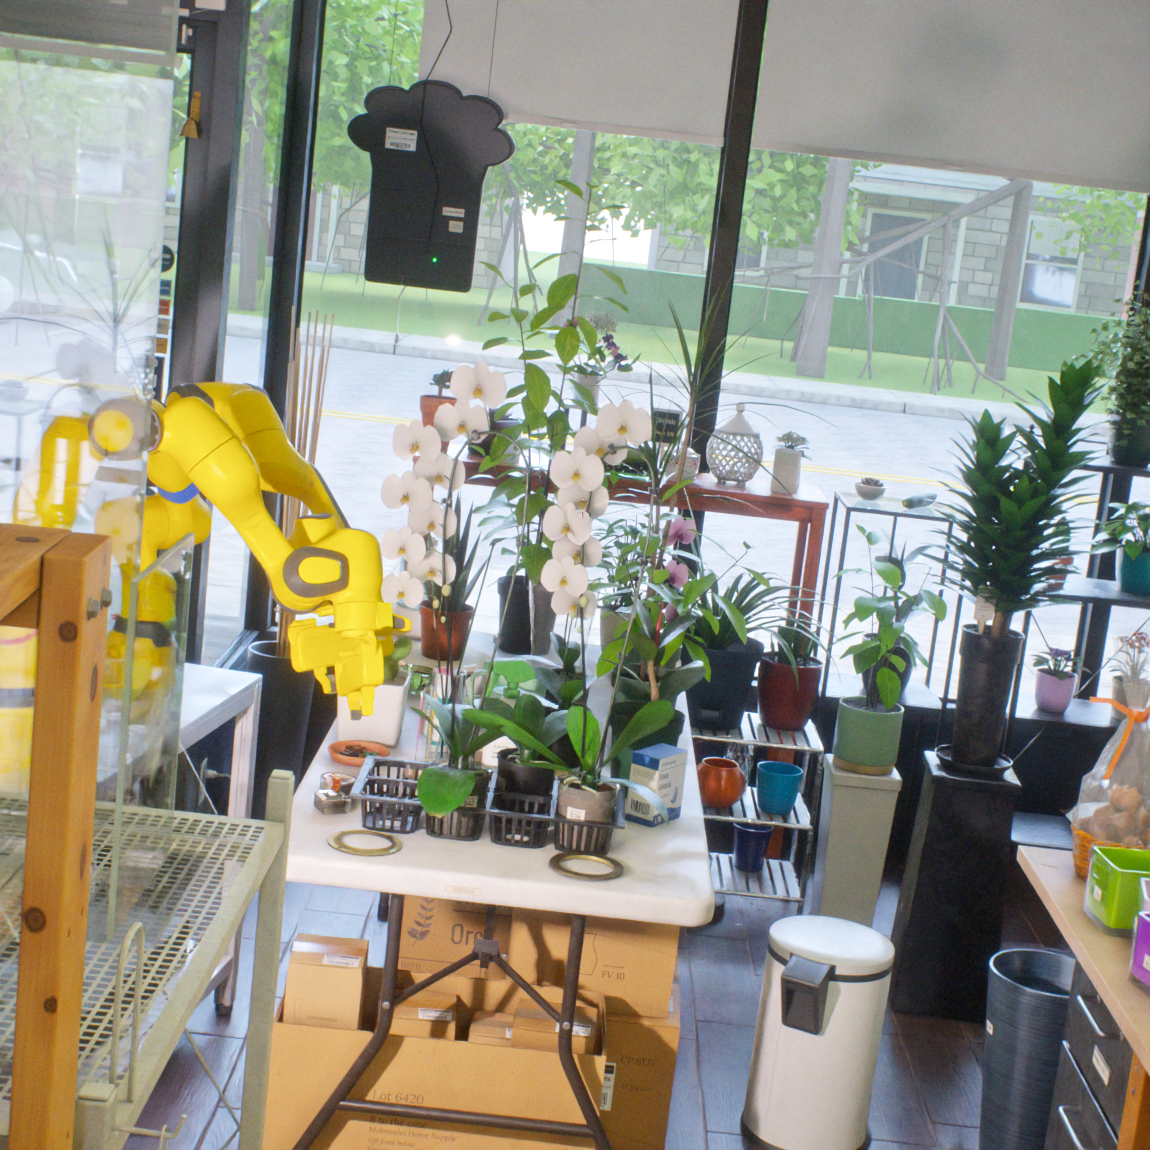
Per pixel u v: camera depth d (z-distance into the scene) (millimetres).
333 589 3313
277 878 1813
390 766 3573
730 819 5120
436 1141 3496
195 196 4753
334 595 3332
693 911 3215
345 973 3464
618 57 5609
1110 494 5804
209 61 4693
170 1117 3833
